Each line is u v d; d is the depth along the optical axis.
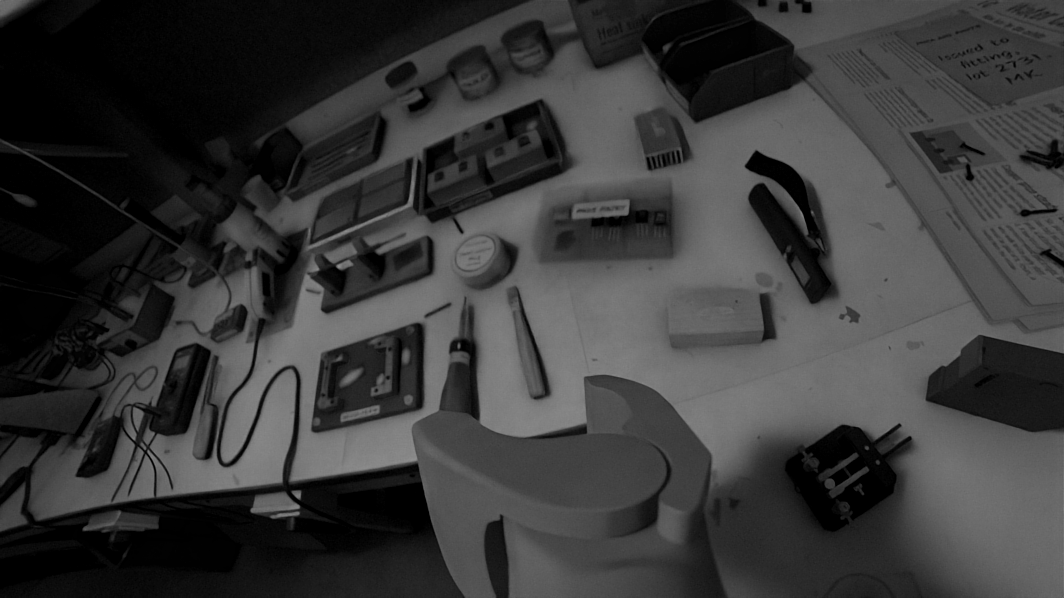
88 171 0.994
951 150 0.413
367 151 0.841
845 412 0.333
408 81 0.839
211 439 0.588
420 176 0.756
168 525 1.173
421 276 0.613
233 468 0.548
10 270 1.237
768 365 0.384
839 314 0.381
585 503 0.112
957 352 0.316
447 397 0.455
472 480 0.131
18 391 0.845
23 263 1.219
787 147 0.513
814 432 0.336
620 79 0.720
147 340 0.835
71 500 0.651
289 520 0.535
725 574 0.302
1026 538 0.242
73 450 0.744
